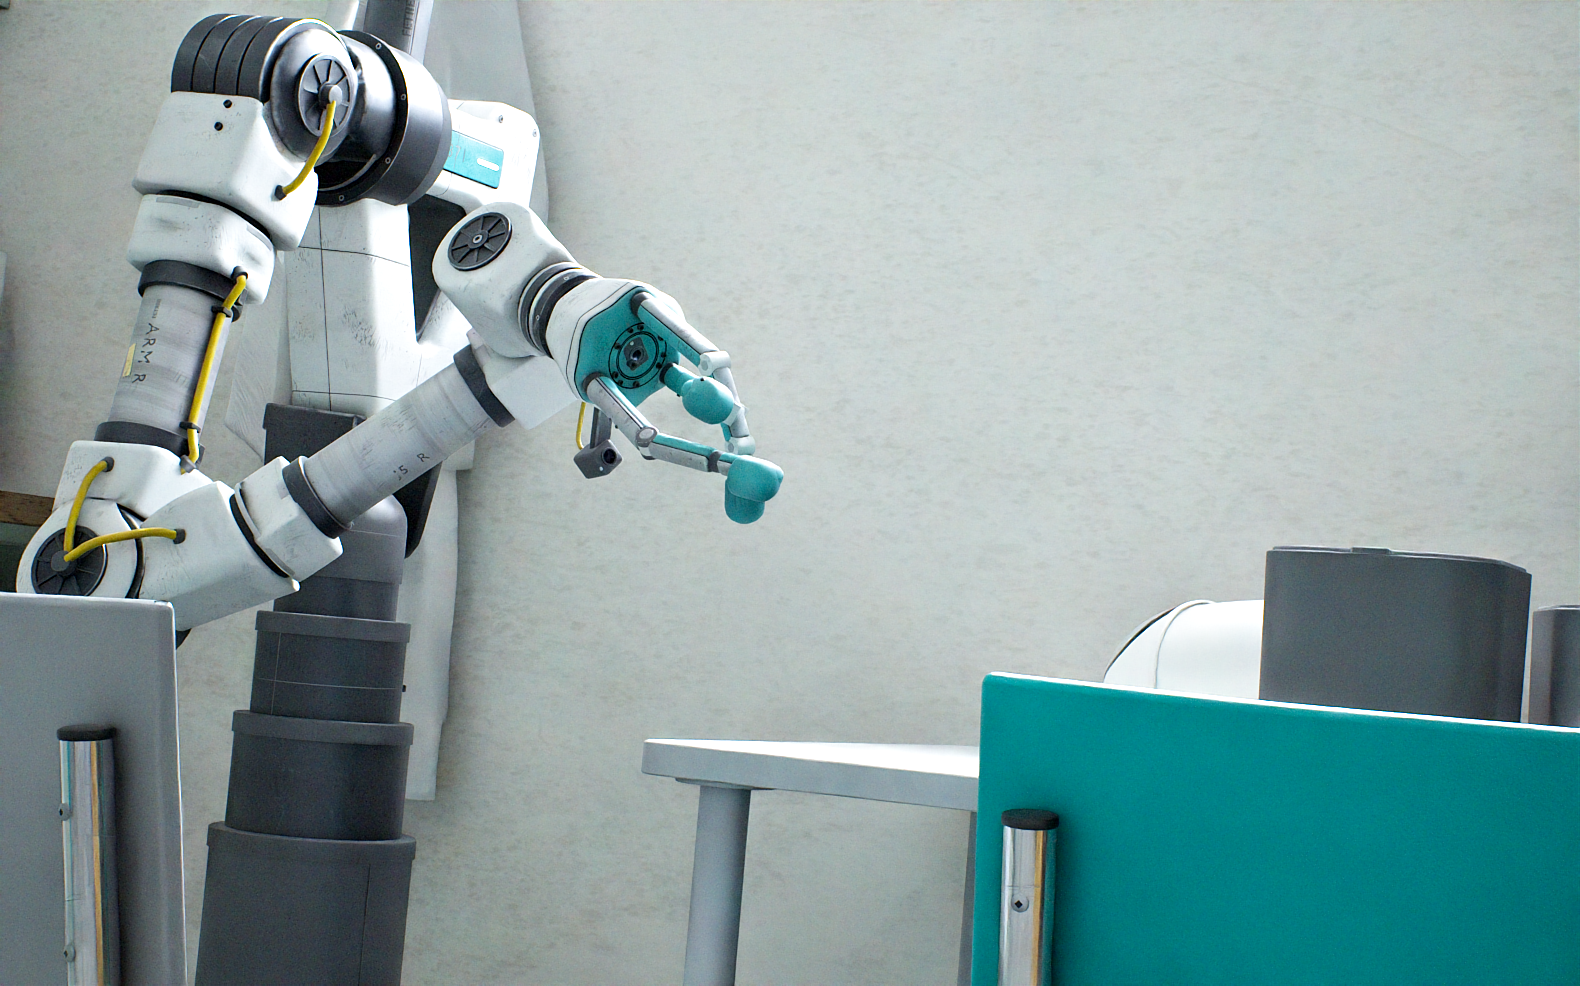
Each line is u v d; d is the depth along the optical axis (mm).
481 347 1631
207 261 1710
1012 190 2186
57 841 944
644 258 2351
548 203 2408
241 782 1909
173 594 1629
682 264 2332
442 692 2348
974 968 903
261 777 1895
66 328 2675
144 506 1665
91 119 2691
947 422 2190
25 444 2684
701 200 2330
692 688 2279
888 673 2191
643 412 2334
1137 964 870
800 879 2208
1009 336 2172
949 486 2183
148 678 907
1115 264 2134
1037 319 2162
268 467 1658
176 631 1678
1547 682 1552
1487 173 1997
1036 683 885
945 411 2192
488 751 2372
